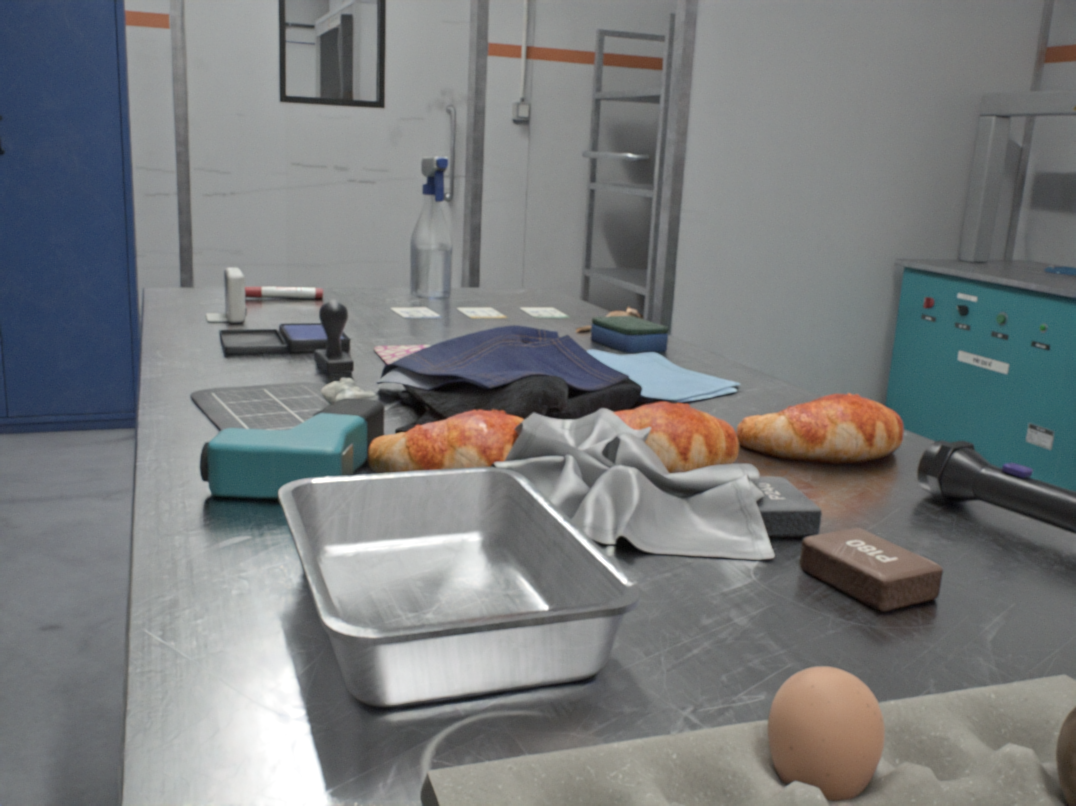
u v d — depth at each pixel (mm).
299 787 395
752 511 673
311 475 696
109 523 2867
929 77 3292
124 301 3654
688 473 704
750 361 3317
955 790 378
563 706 462
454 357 1000
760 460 855
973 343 3055
